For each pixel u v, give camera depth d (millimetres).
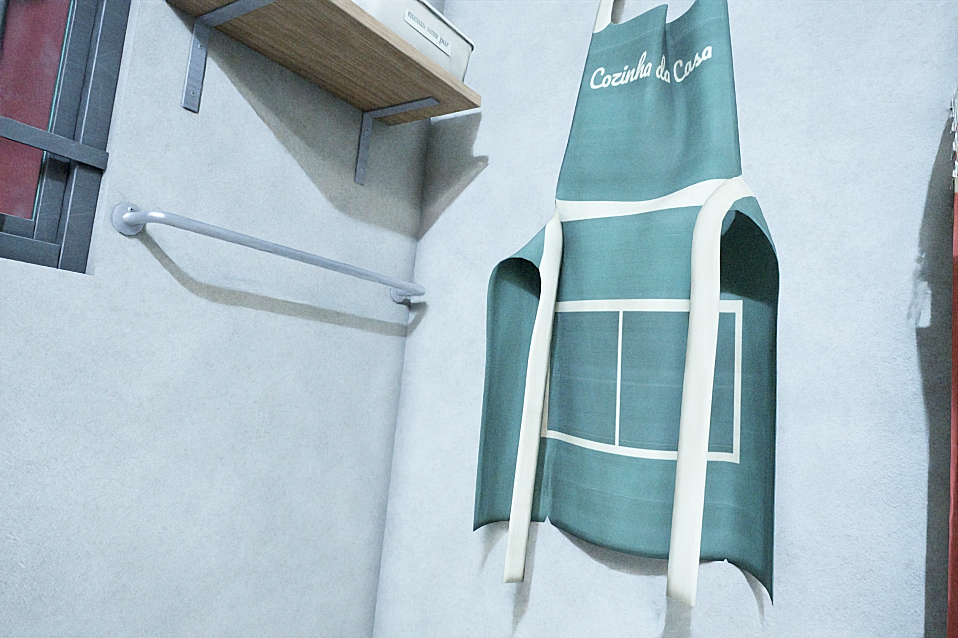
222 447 843
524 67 1064
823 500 733
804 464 749
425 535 1040
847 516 718
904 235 726
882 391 717
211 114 822
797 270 784
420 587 1030
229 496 853
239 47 853
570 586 889
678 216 788
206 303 822
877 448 711
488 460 894
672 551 676
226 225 842
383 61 862
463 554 994
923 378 697
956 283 618
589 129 902
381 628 1063
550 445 927
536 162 1023
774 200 811
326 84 947
